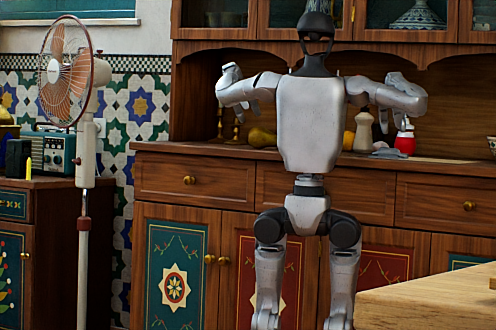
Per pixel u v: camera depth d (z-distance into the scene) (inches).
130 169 196.66
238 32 169.25
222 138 180.13
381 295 54.88
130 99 196.46
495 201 141.74
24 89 210.28
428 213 146.83
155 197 170.71
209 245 165.47
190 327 167.90
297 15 177.86
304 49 147.89
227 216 163.69
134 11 198.48
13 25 210.54
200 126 182.32
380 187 150.58
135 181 172.75
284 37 164.93
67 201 189.62
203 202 165.94
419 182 147.27
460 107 163.04
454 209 144.83
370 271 151.61
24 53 210.15
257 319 147.86
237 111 164.46
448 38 150.97
